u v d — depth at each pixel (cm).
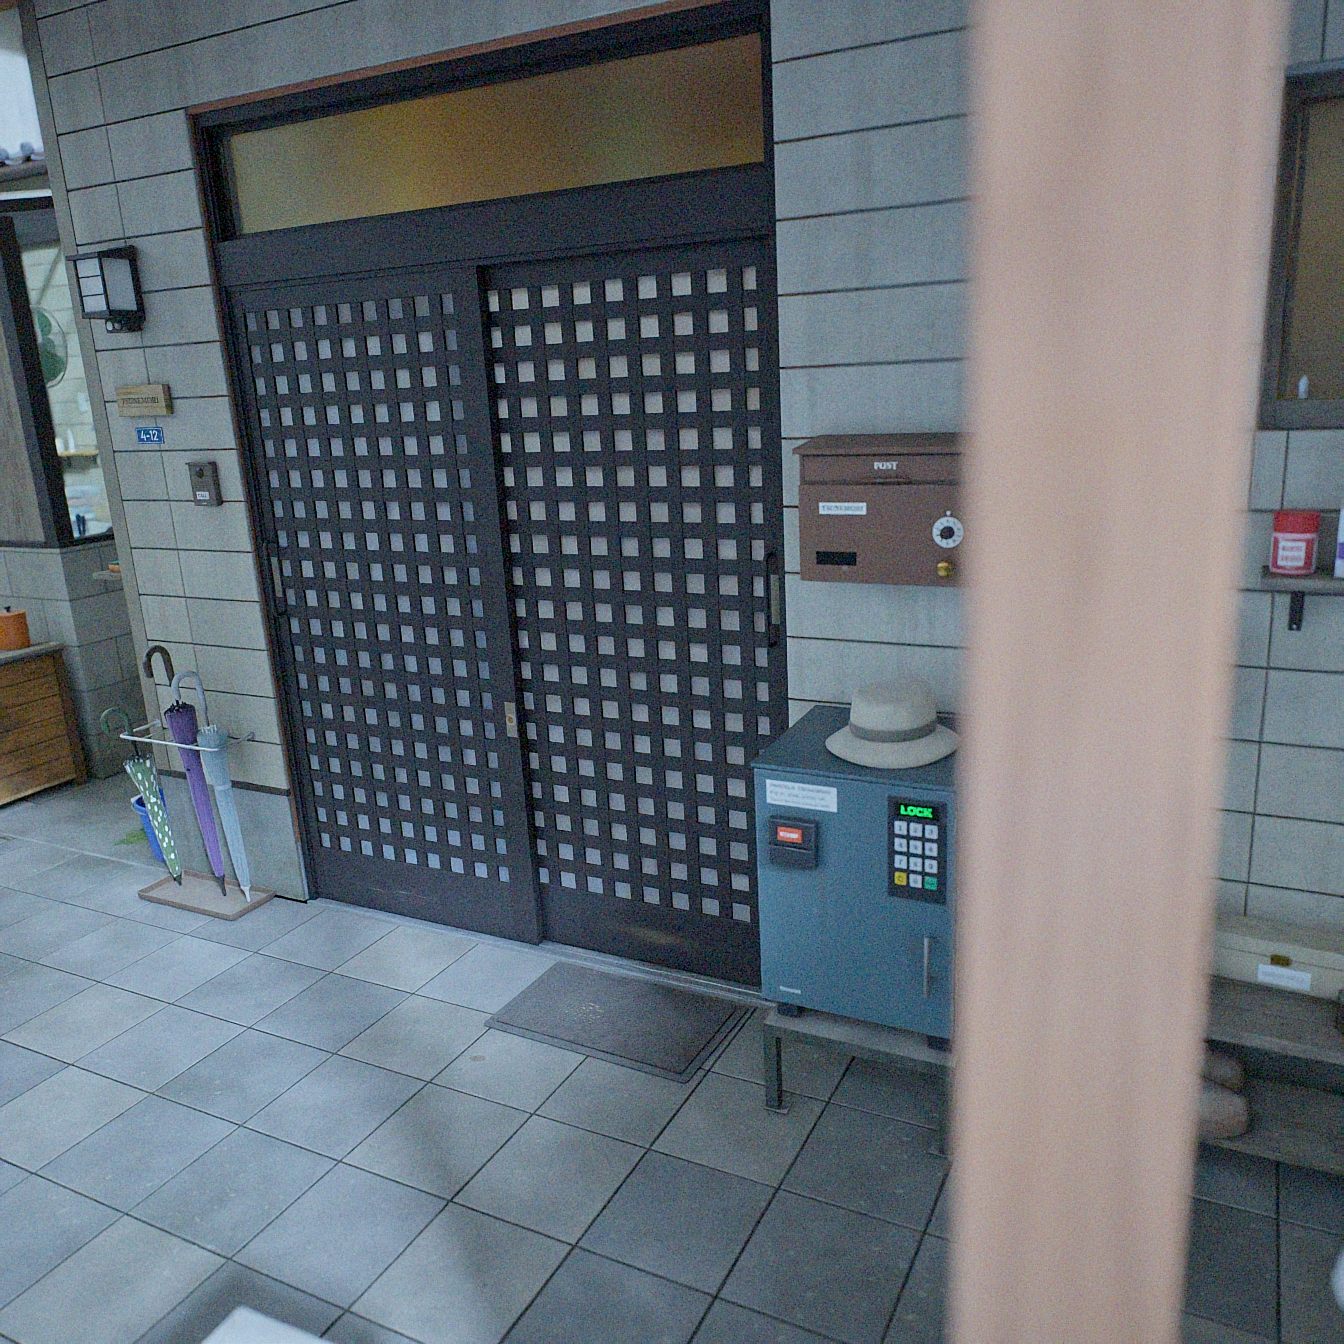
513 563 300.5
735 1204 222.9
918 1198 222.0
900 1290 200.6
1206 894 53.2
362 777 342.4
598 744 302.9
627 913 313.1
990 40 43.3
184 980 319.1
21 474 464.0
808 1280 203.6
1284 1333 187.8
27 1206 232.5
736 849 292.4
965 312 224.8
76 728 480.6
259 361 319.3
